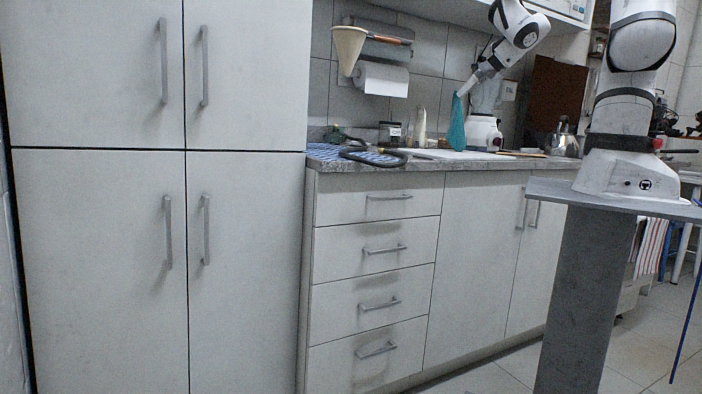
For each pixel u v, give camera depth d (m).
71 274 0.780
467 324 1.395
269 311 1.040
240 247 0.958
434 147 1.586
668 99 3.059
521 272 1.511
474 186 1.257
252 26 0.864
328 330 1.061
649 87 0.808
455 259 1.283
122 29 0.740
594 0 1.605
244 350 1.024
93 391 0.848
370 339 1.153
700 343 1.855
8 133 0.720
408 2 1.438
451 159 1.163
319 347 1.057
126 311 0.849
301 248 1.056
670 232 2.580
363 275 1.092
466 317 1.383
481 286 1.391
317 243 0.983
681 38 2.958
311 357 1.049
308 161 0.992
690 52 3.060
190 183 0.864
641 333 1.908
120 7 0.731
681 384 1.531
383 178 1.052
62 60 0.703
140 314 0.866
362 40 1.022
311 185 0.978
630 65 0.761
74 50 0.709
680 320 2.076
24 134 0.696
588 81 2.366
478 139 1.623
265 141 0.936
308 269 1.017
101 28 0.723
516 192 1.385
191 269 0.905
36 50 0.681
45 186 0.728
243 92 0.884
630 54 0.727
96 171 0.766
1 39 0.655
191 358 0.951
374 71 1.436
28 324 0.794
